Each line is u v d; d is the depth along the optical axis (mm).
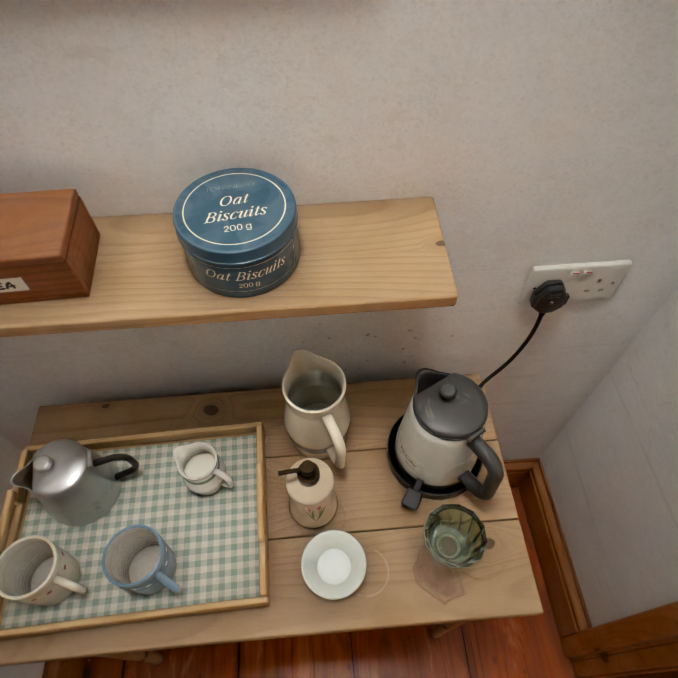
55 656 760
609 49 536
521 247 763
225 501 868
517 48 527
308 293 585
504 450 1408
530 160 639
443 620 778
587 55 539
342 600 793
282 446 926
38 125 555
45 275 552
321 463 776
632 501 1042
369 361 987
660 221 743
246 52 509
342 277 597
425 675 1340
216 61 514
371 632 1392
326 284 592
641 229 753
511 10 497
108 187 624
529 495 1510
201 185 576
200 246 527
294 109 560
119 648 764
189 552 826
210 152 595
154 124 563
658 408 940
